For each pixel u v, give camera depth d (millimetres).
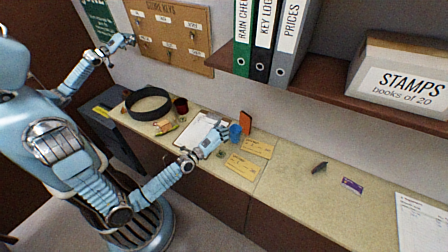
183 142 1061
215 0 768
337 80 573
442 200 813
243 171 930
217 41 890
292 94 863
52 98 890
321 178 900
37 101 563
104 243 1506
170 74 1249
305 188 868
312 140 977
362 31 587
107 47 1042
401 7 511
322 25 632
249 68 568
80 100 1566
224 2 754
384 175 885
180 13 873
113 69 1630
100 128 1517
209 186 1100
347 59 658
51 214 1667
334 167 937
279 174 919
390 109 483
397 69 428
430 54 434
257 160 975
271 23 449
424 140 696
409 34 537
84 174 574
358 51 548
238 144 1048
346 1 562
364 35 547
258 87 938
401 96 459
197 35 903
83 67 995
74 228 1586
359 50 539
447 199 798
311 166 944
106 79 1695
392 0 512
